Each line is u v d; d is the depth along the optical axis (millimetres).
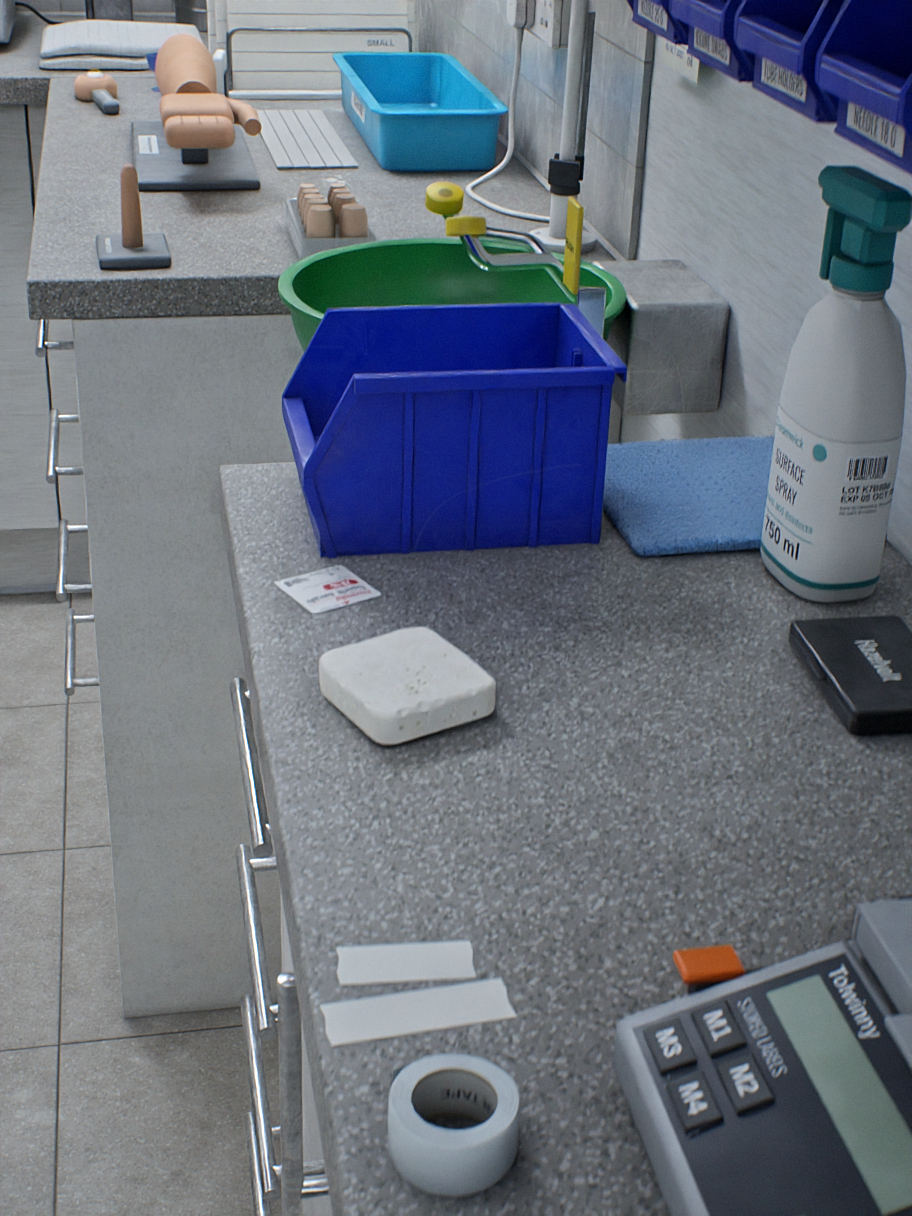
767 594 1073
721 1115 608
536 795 859
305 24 2405
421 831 827
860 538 1042
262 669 964
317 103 2395
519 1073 679
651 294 1442
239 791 1894
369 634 1006
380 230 1792
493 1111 641
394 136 2007
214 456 1704
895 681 945
